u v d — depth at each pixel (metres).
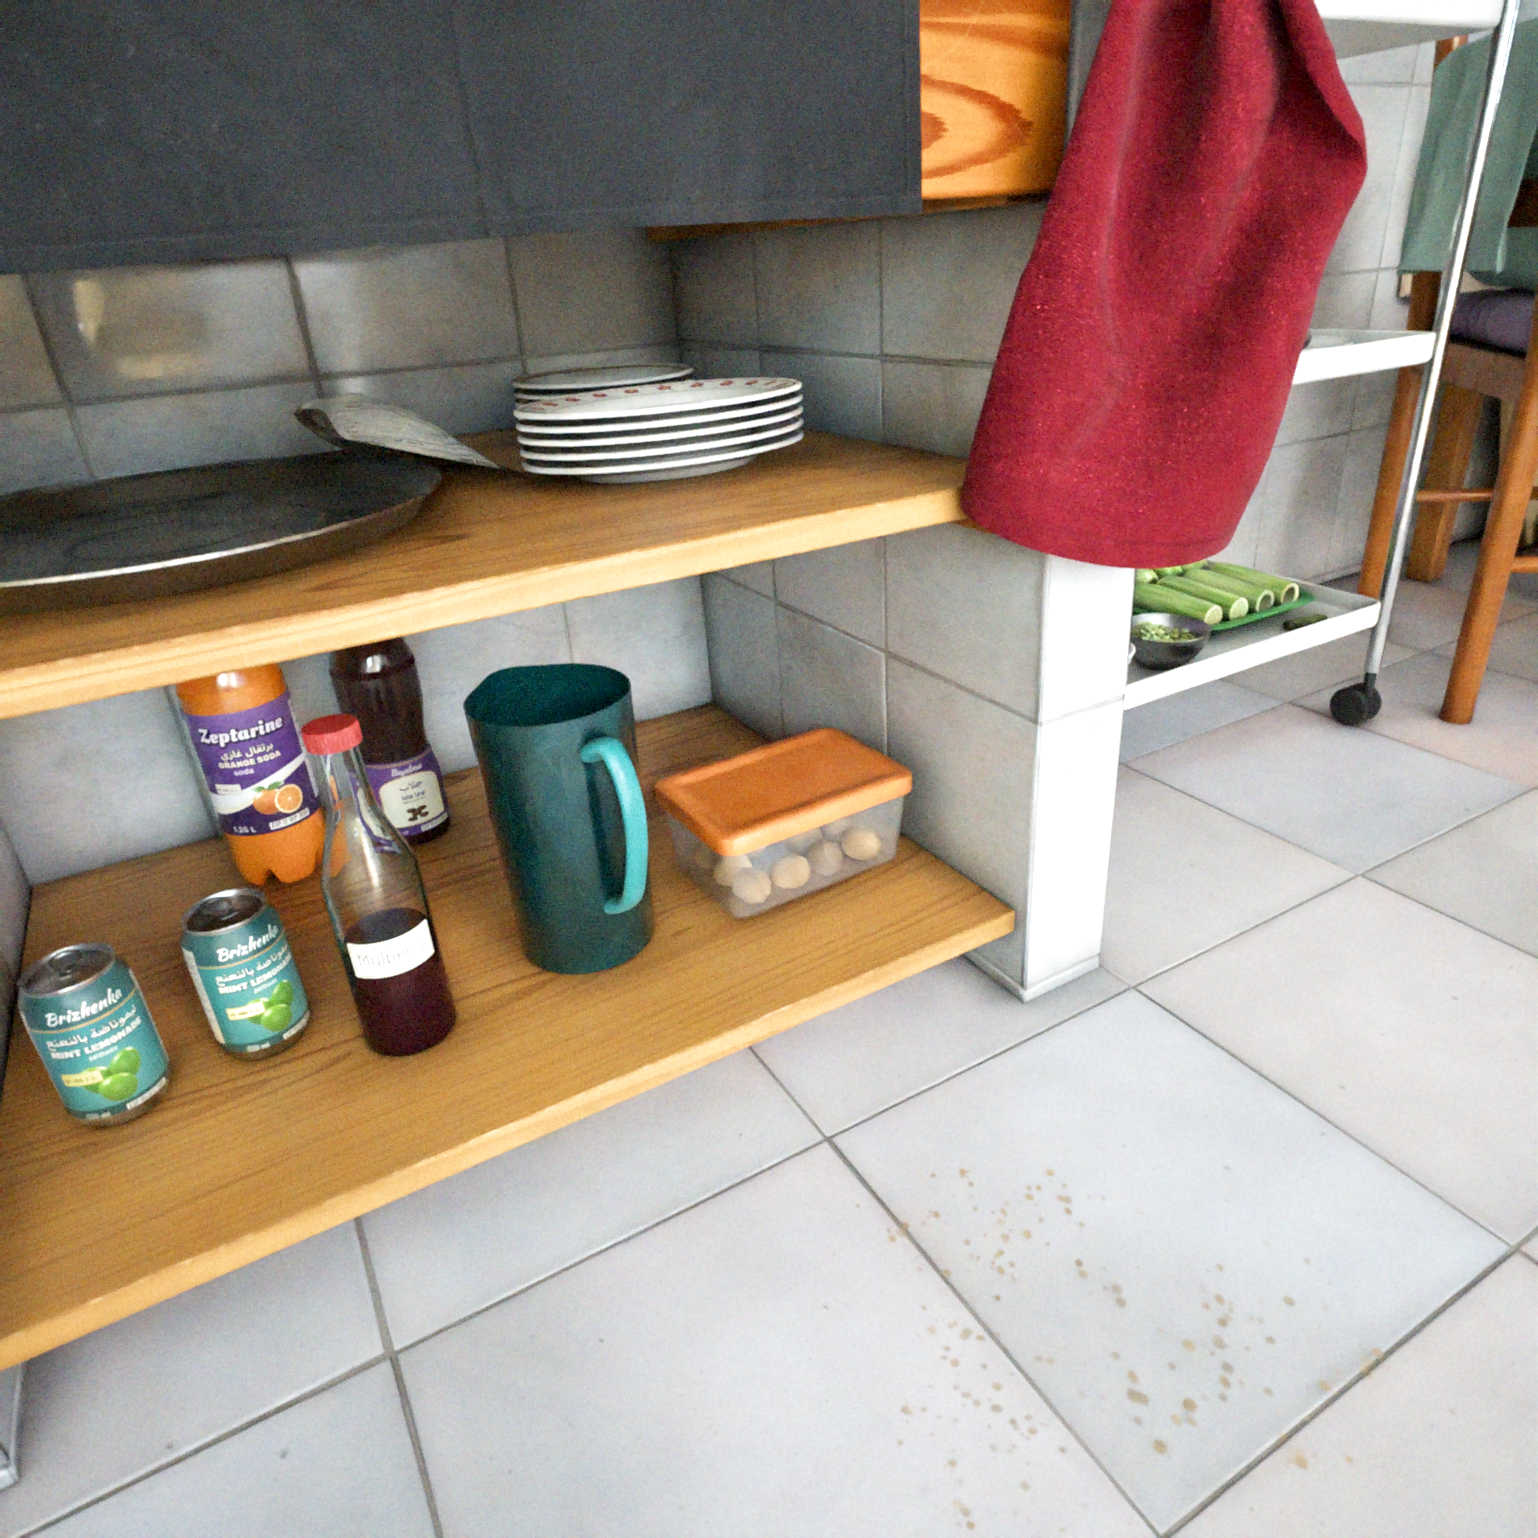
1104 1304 0.645
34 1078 0.755
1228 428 0.621
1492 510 1.235
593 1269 0.689
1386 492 1.580
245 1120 0.705
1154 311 0.622
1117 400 0.642
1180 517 0.649
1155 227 0.595
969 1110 0.795
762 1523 0.545
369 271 0.969
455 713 1.164
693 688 1.307
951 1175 0.741
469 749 1.188
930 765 0.928
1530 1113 0.760
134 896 0.977
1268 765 1.271
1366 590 1.649
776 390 0.761
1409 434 1.538
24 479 0.897
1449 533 1.835
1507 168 1.172
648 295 1.105
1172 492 0.645
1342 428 1.764
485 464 0.824
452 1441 0.593
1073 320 0.597
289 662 1.057
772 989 0.797
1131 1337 0.624
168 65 0.358
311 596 0.537
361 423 0.798
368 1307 0.673
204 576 0.554
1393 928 0.966
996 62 0.575
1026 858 0.842
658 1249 0.700
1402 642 1.610
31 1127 0.711
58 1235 0.627
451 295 1.011
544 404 0.785
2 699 0.461
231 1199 0.644
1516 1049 0.819
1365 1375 0.596
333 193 0.394
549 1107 0.699
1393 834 1.113
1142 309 0.622
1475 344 1.381
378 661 0.949
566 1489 0.566
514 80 0.412
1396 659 1.550
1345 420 1.760
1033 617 0.758
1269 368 0.601
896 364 0.817
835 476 0.740
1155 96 0.584
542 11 0.408
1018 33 0.575
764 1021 0.771
